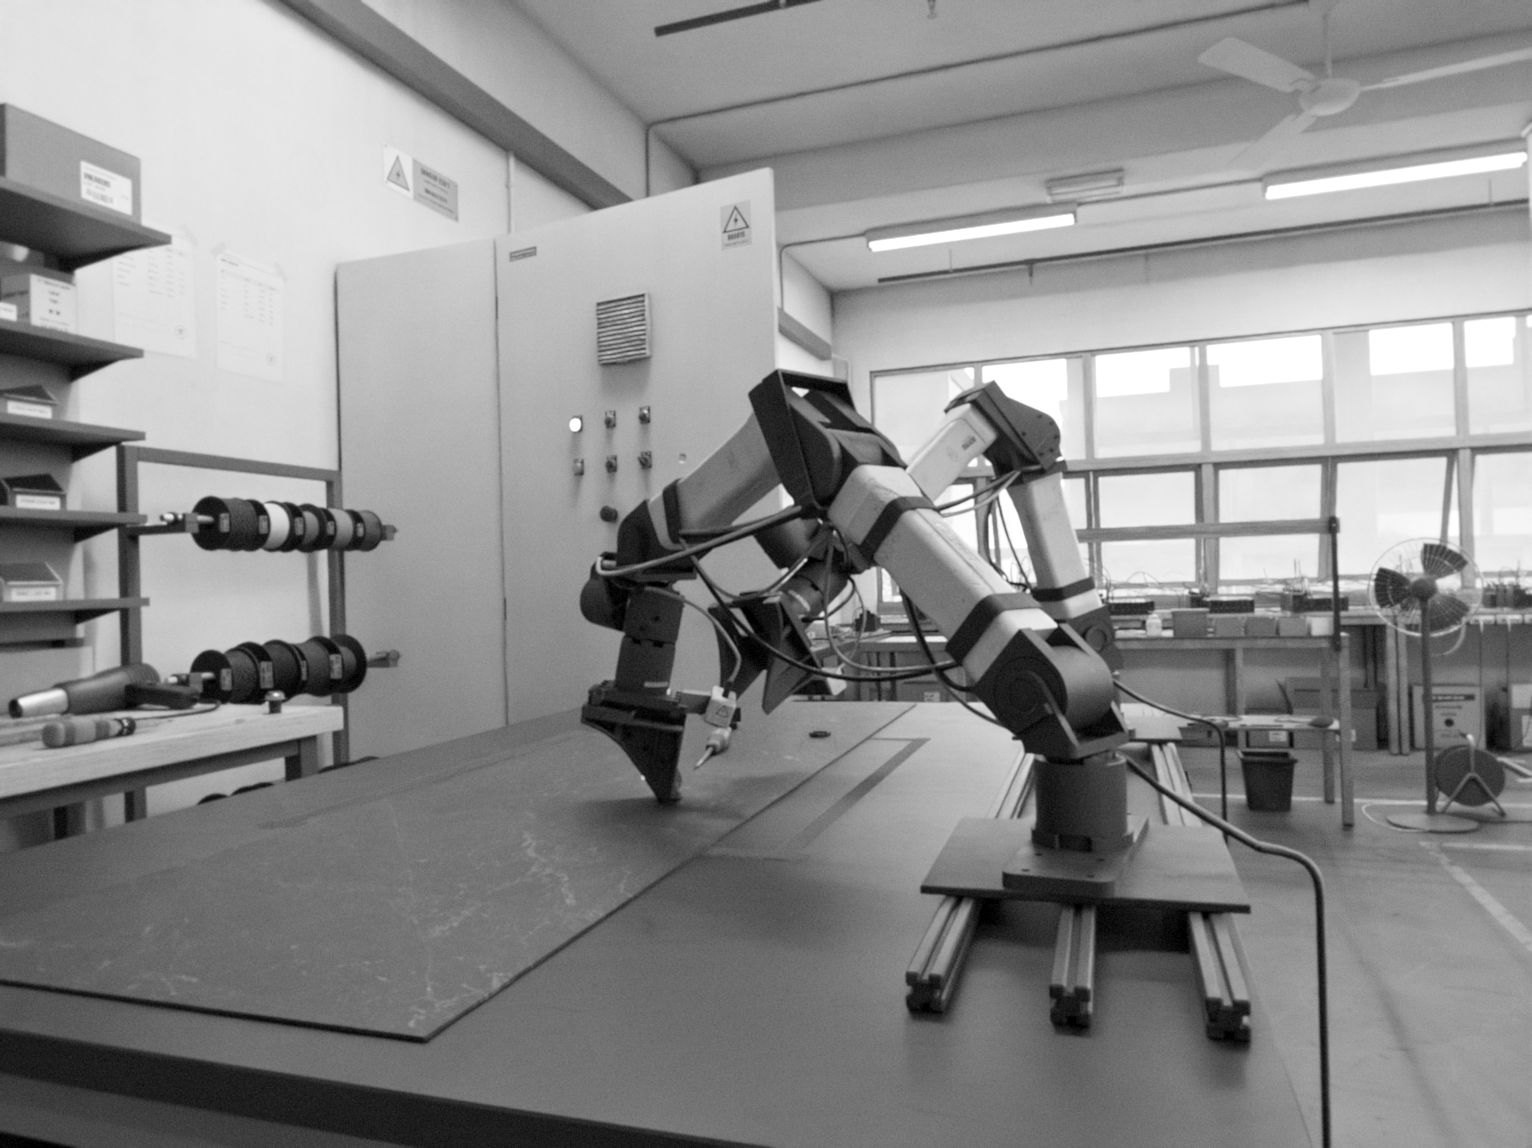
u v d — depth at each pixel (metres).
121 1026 0.548
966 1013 0.535
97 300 2.179
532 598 2.592
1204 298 6.803
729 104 4.574
